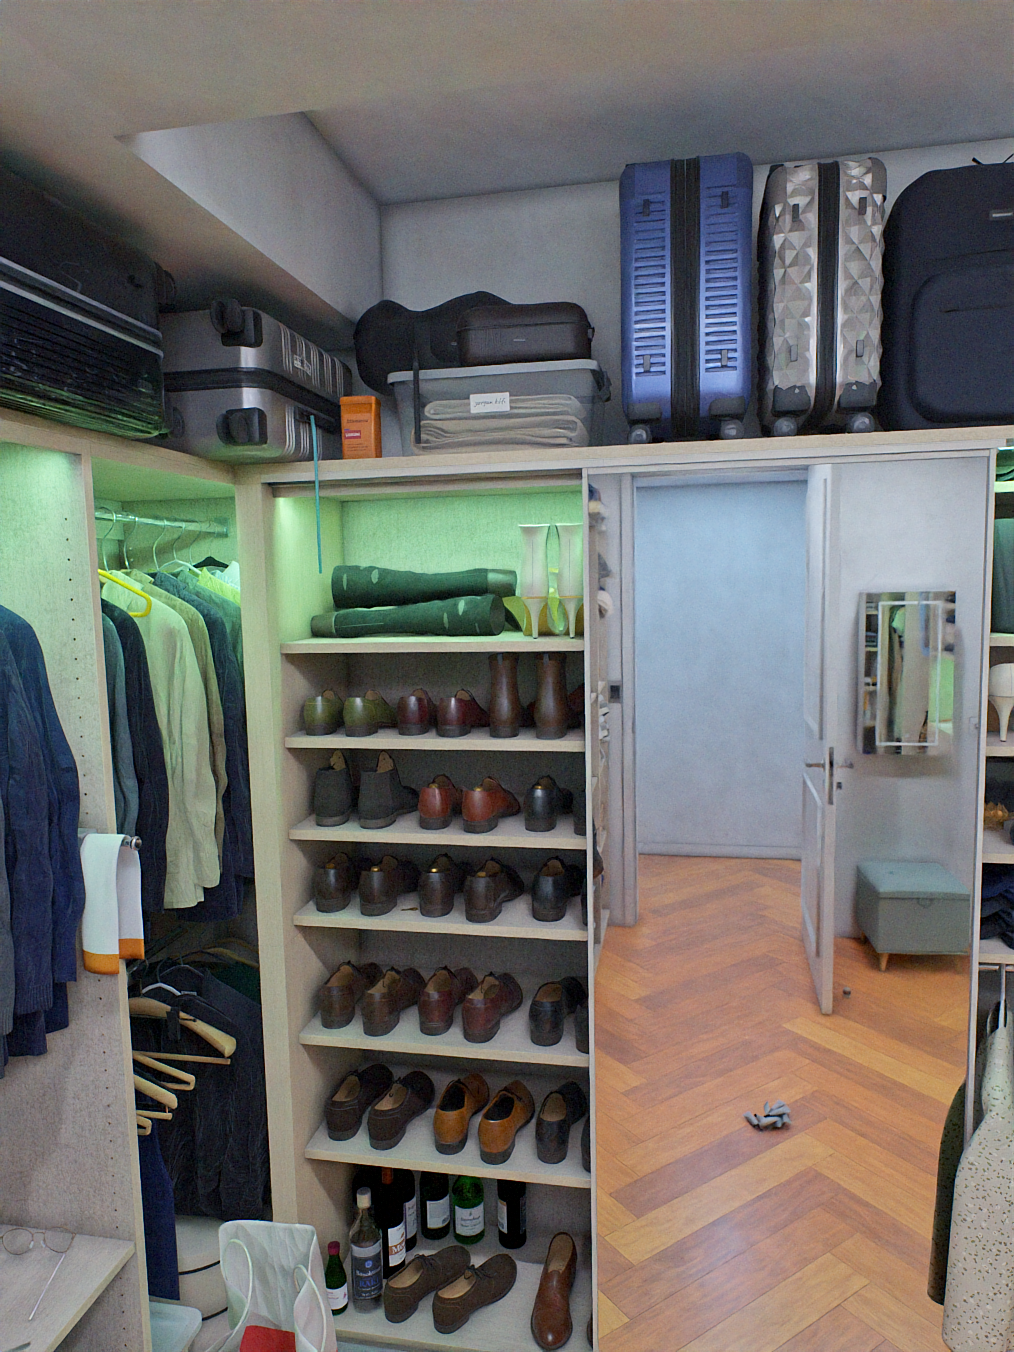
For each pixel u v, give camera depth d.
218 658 1.993
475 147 1.997
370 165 2.071
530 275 2.241
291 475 1.919
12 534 1.495
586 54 1.055
